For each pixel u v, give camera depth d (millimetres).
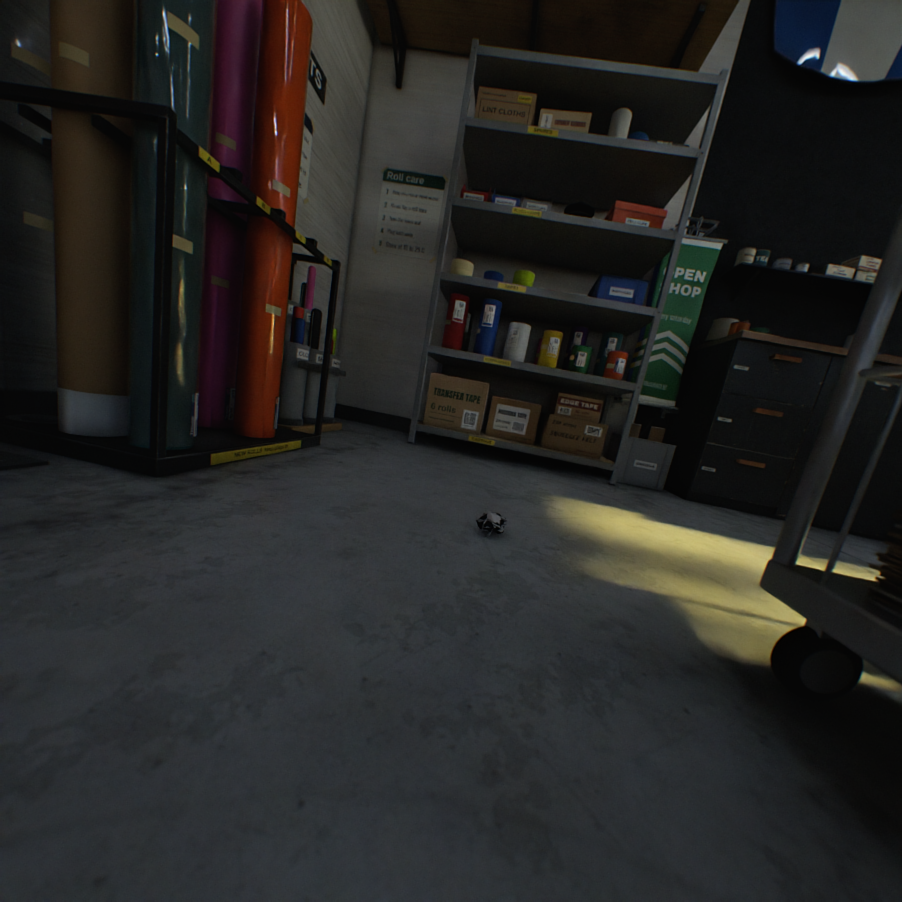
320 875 203
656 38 1766
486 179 2031
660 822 266
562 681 391
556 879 221
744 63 1921
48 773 224
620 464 1838
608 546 874
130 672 302
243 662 334
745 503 1830
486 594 540
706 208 2049
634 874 232
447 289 1933
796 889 241
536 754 300
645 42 1794
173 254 723
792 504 443
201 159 703
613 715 358
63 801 212
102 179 708
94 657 309
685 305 1997
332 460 1199
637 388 1769
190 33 664
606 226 1669
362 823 230
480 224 1859
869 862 267
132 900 180
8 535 455
